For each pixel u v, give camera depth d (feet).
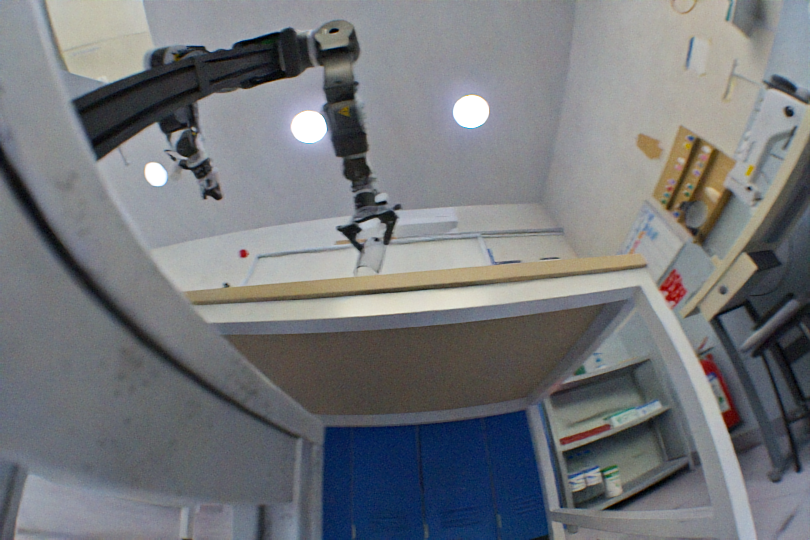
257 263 5.758
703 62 2.001
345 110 1.519
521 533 2.410
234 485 0.204
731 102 1.816
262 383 0.313
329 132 1.629
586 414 4.640
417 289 1.430
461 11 5.043
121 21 1.627
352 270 5.413
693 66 2.242
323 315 1.348
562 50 5.636
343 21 1.450
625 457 3.795
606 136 5.414
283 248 8.881
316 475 0.425
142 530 1.447
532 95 6.819
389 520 2.711
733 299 1.754
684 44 2.191
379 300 1.397
